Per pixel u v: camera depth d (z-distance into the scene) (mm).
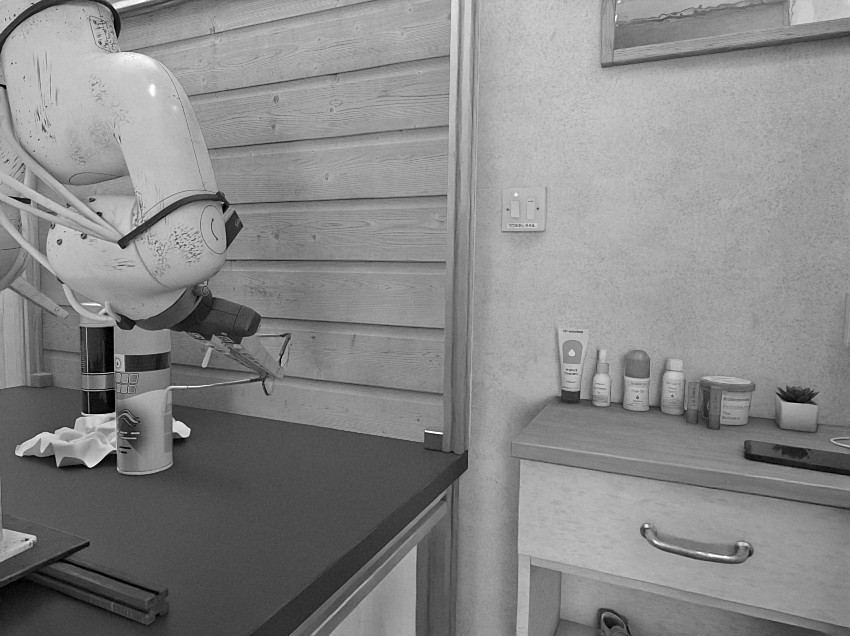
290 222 912
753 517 684
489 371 1162
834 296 911
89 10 399
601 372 1008
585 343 1028
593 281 1064
